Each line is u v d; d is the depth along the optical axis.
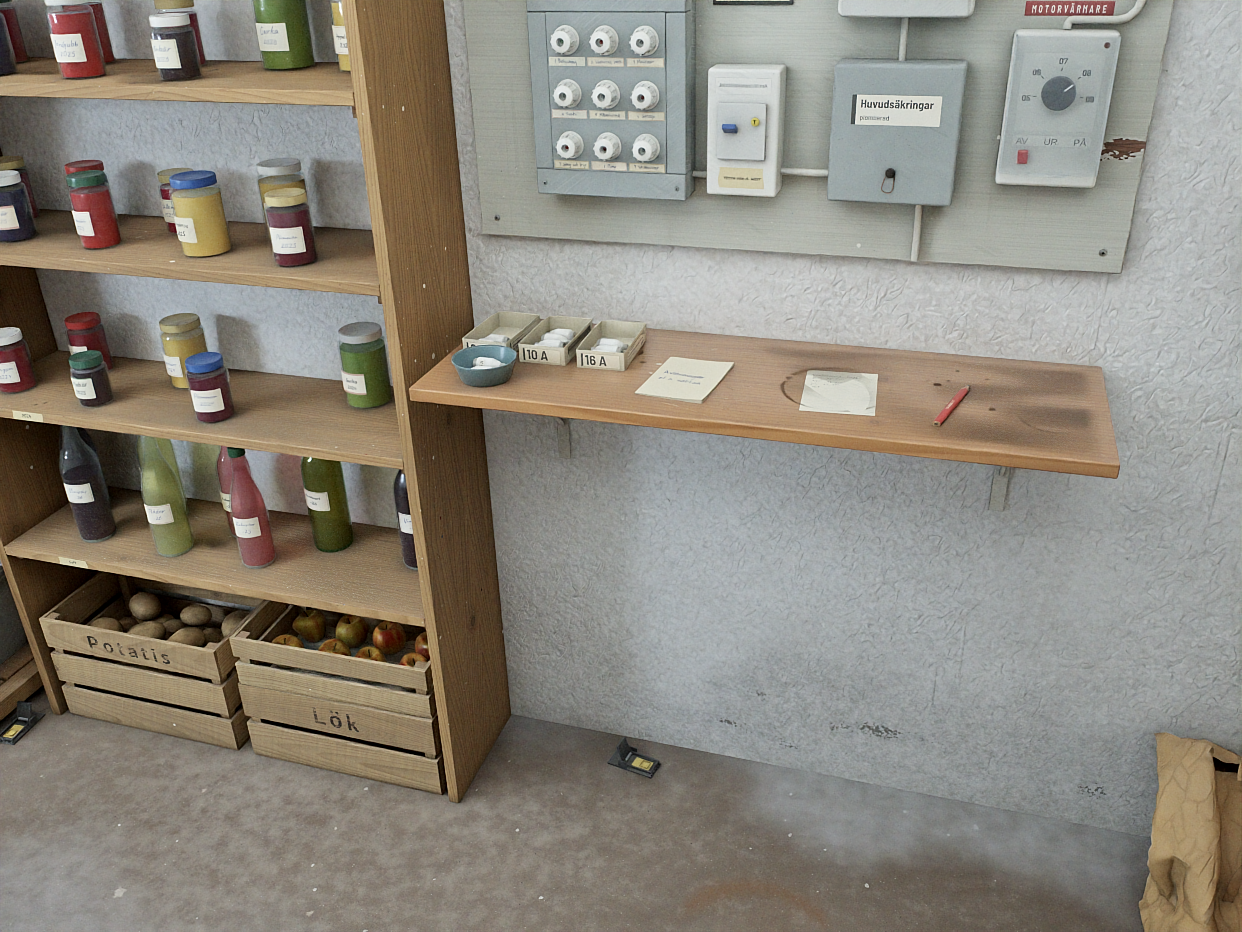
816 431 1.493
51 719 2.407
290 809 2.150
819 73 1.576
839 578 1.975
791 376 1.660
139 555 2.167
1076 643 1.892
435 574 1.924
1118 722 1.938
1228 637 1.803
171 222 1.924
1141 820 2.017
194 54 1.668
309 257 1.755
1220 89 1.454
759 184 1.618
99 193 1.834
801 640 2.062
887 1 1.444
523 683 2.329
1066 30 1.440
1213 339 1.600
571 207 1.783
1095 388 1.591
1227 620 1.790
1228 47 1.430
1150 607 1.820
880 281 1.708
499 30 1.687
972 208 1.597
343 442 1.865
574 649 2.242
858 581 1.966
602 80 1.611
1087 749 1.983
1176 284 1.581
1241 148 1.478
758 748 2.215
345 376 1.960
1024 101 1.473
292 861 2.035
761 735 2.197
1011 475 1.788
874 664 2.037
